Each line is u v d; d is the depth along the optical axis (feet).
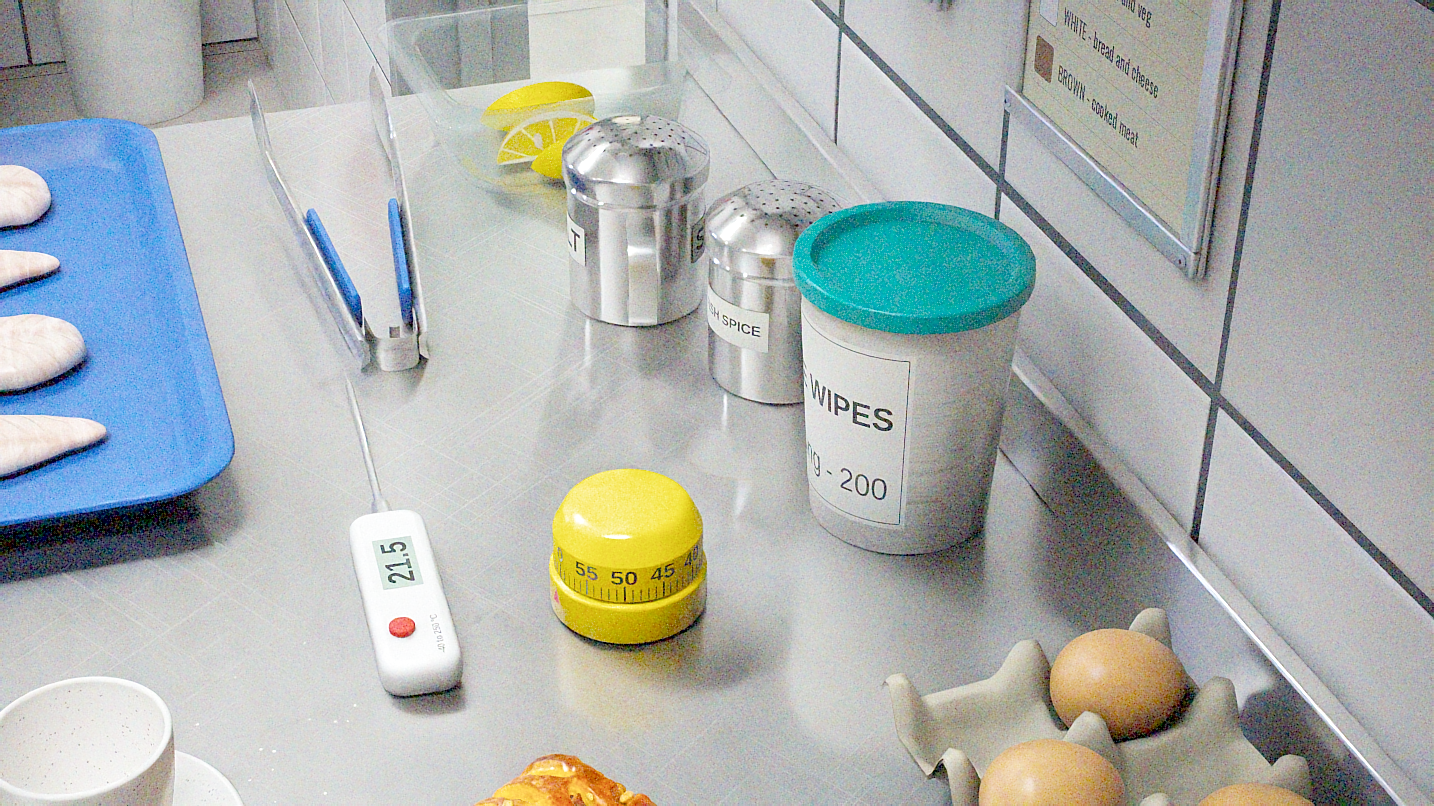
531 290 3.941
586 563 3.044
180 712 2.970
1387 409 2.595
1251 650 2.875
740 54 4.418
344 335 3.794
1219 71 2.770
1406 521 2.597
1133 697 2.807
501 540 3.305
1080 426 3.281
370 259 4.031
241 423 3.567
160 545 3.287
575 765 2.776
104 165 4.316
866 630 3.131
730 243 3.504
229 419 3.577
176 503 3.378
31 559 3.255
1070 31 3.147
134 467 3.444
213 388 3.522
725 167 4.359
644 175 3.687
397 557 3.173
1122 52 3.015
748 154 4.412
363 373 3.699
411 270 3.866
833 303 3.071
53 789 2.724
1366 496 2.666
